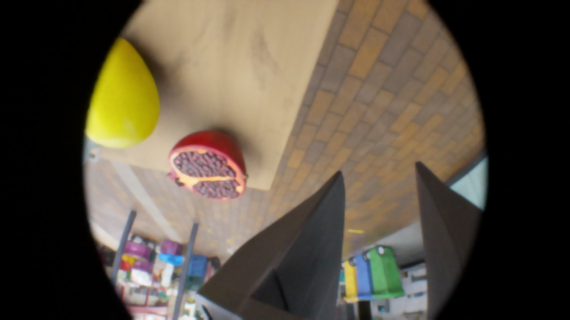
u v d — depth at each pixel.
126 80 0.109
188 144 0.158
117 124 0.114
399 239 3.321
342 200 0.097
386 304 6.227
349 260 4.411
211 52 0.141
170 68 0.150
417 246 3.813
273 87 0.165
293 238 0.058
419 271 5.358
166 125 0.201
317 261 0.068
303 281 0.059
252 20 0.123
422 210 0.070
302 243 0.060
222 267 0.053
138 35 0.125
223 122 0.197
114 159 0.253
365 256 3.862
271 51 0.140
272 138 0.214
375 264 3.606
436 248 0.051
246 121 0.196
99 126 0.107
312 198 0.079
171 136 0.215
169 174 0.193
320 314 0.067
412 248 3.933
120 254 2.252
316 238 0.069
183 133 0.211
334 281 0.080
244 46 0.137
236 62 0.147
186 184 0.207
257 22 0.124
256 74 0.155
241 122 0.197
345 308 8.153
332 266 0.079
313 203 0.075
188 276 4.476
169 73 0.153
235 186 0.204
